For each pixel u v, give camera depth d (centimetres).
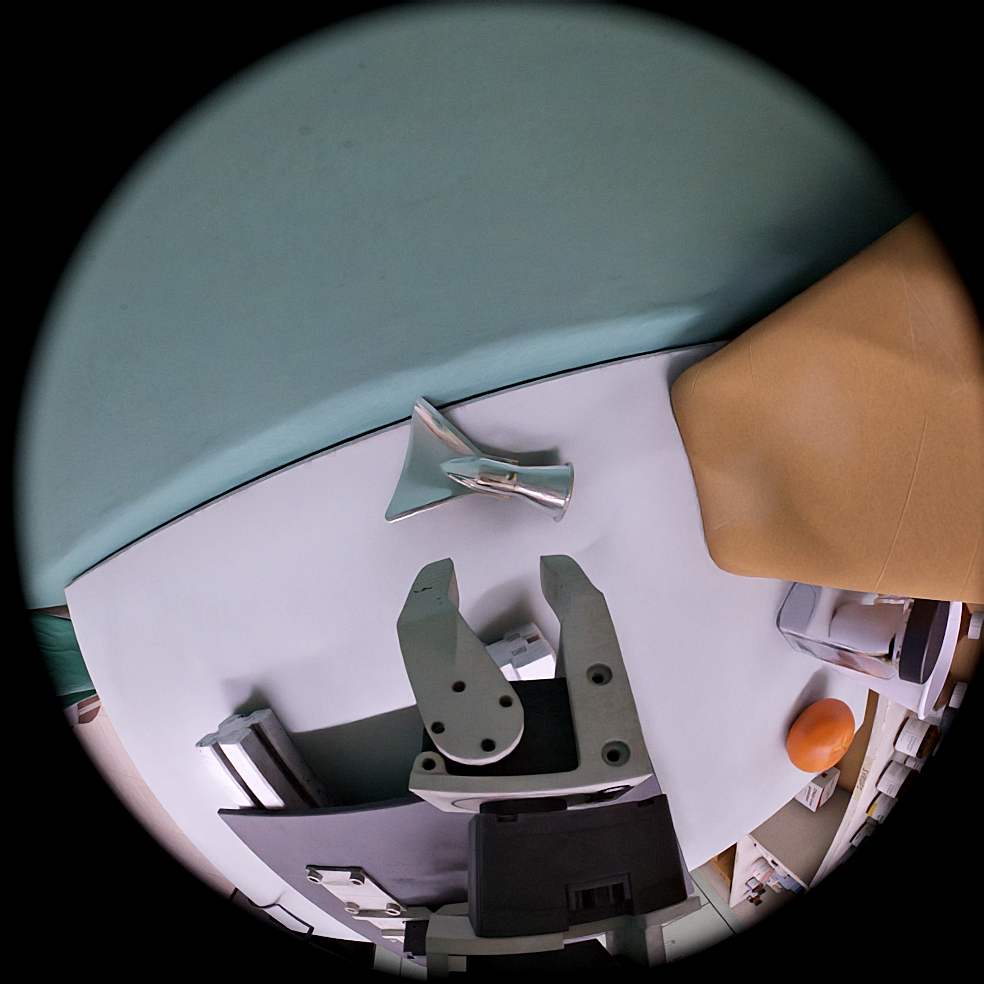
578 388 16.9
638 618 16.2
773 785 16.5
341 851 8.8
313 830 8.8
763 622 17.2
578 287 9.9
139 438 6.7
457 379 14.5
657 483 17.0
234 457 12.0
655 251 8.5
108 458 6.2
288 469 14.9
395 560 15.1
